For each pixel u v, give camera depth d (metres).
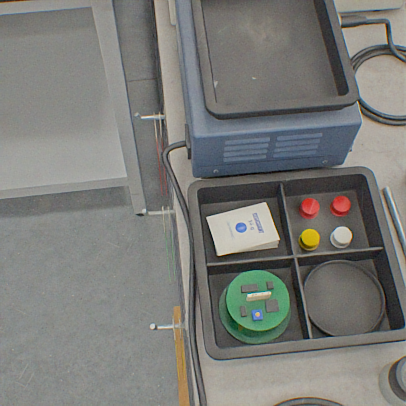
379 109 0.704
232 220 0.609
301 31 0.629
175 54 0.738
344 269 0.610
